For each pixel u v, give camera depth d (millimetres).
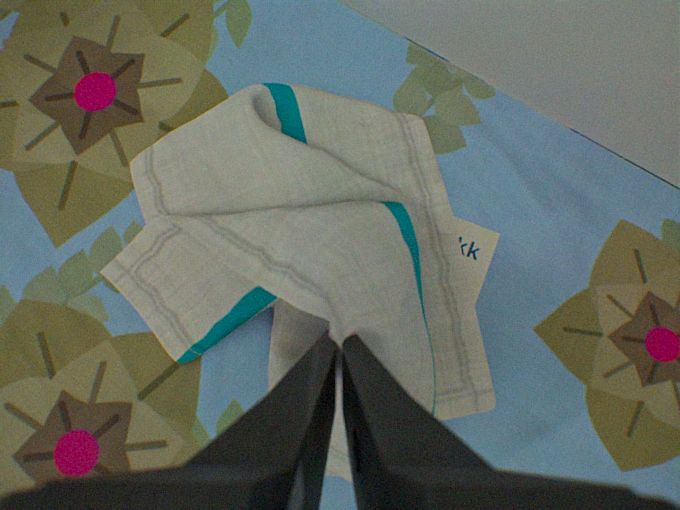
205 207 177
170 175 180
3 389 173
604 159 184
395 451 72
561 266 177
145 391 172
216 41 199
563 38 150
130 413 170
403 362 127
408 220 154
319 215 146
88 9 203
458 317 172
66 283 180
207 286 173
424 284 174
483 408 167
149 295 177
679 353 170
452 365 169
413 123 185
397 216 150
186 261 177
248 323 176
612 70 150
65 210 186
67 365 174
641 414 166
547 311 174
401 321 127
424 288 174
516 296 175
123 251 178
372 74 194
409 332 129
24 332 177
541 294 175
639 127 165
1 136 193
